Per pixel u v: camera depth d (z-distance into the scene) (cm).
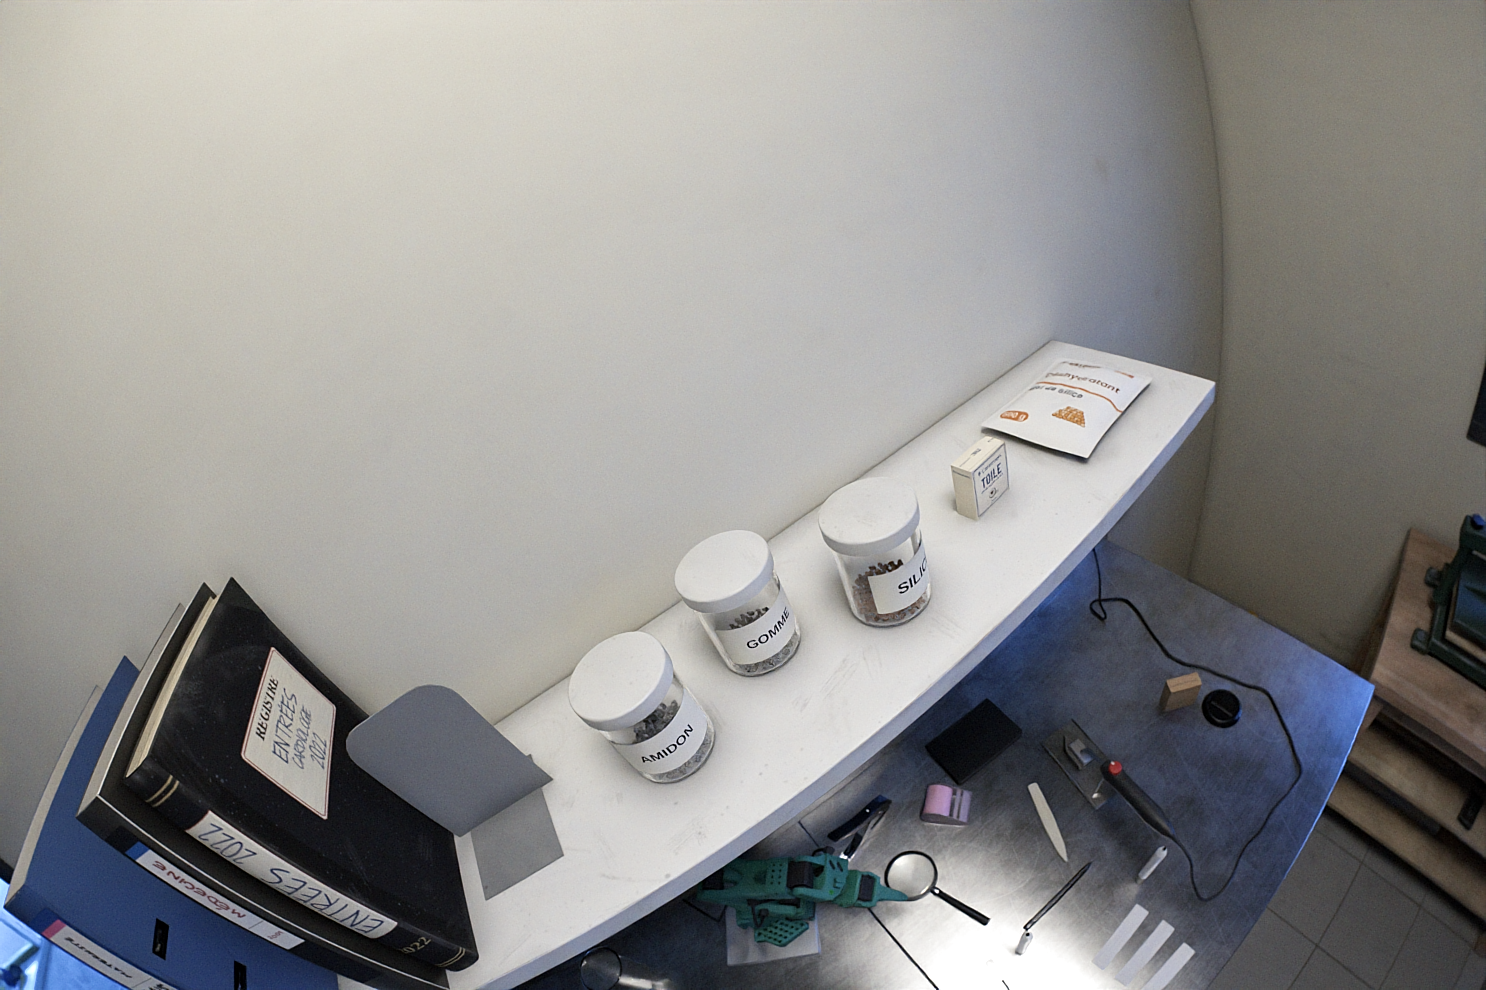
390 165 33.8
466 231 39.0
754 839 40.1
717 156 46.1
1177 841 55.5
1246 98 75.4
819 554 60.6
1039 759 82.7
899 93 51.3
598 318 47.3
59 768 21.8
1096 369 64.0
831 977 67.3
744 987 69.8
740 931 76.7
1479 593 51.5
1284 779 57.7
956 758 87.8
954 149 57.5
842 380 62.5
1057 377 65.4
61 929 12.0
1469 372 54.0
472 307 41.7
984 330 70.8
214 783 22.2
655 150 43.4
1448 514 70.9
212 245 28.5
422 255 38.0
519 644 55.4
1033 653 99.1
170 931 20.8
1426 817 62.6
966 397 73.8
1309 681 66.0
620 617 60.2
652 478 55.9
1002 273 68.7
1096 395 59.7
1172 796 66.8
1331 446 102.8
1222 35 69.2
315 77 27.4
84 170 18.7
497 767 45.0
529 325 44.6
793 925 73.6
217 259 29.2
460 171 36.7
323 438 39.1
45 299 20.4
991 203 63.3
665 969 75.4
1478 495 60.0
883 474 67.6
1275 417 117.2
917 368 67.4
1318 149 66.8
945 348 68.5
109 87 16.8
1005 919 64.9
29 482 23.6
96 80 15.6
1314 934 73.9
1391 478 86.7
